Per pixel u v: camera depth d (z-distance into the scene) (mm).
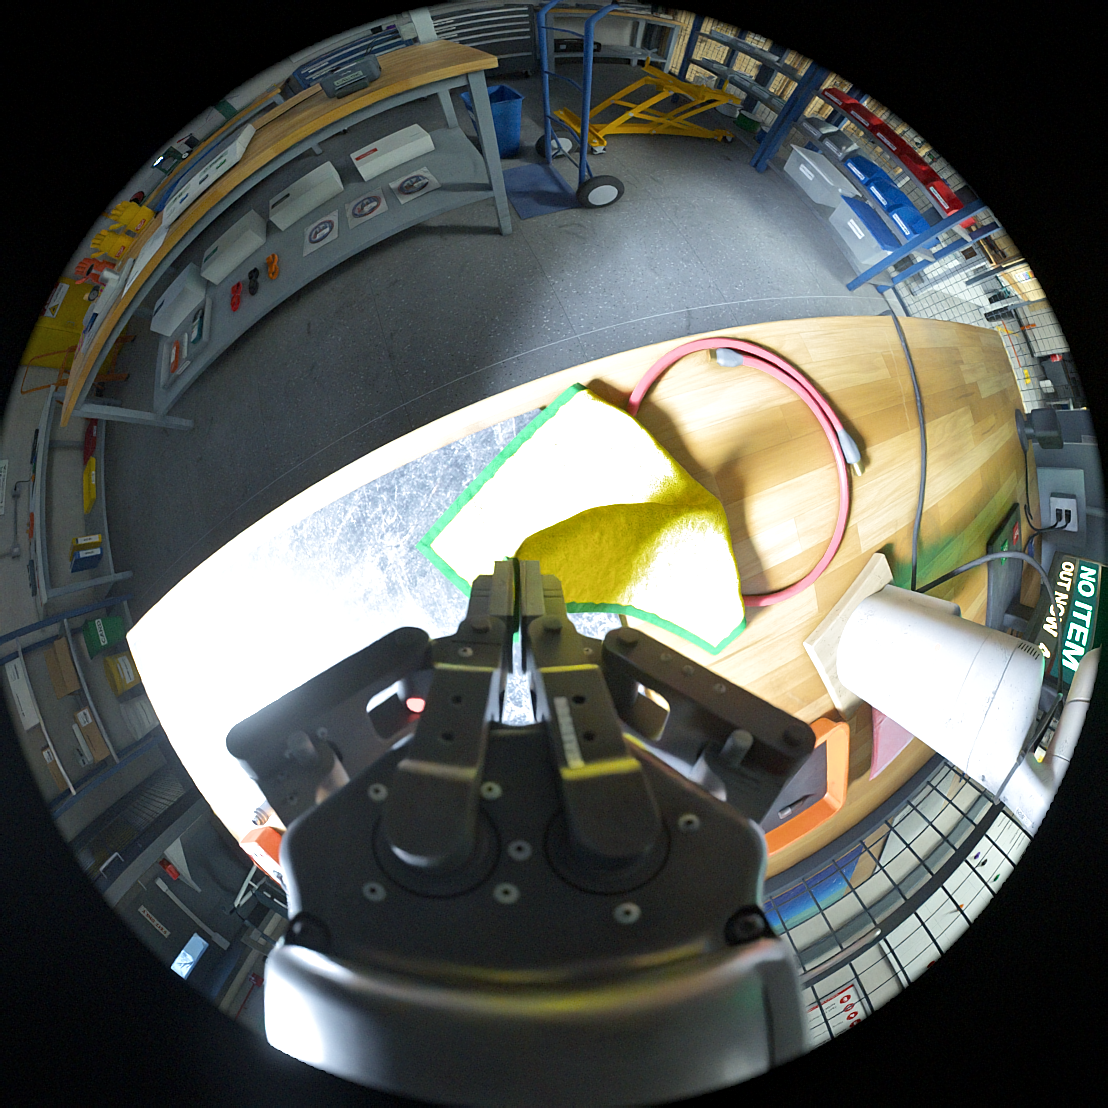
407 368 1153
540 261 1096
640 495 238
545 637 93
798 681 266
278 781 52
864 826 275
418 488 252
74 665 611
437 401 1165
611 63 753
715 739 71
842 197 639
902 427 237
